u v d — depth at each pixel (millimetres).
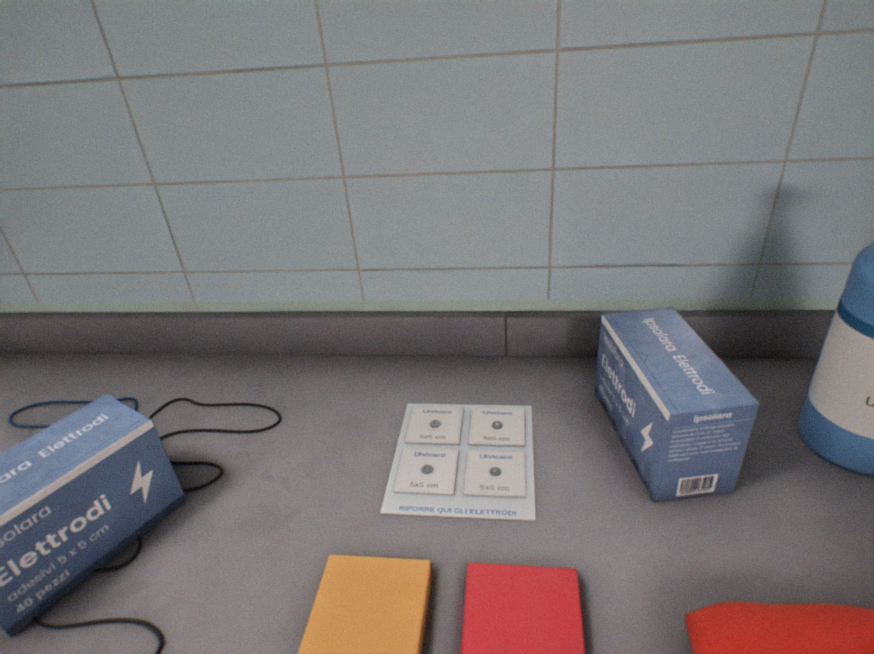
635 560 406
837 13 441
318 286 628
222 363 658
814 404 468
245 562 428
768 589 381
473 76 496
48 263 653
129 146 567
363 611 373
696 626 333
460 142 527
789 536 413
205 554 437
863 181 504
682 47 466
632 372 459
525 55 482
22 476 394
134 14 501
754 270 560
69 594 416
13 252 651
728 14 450
